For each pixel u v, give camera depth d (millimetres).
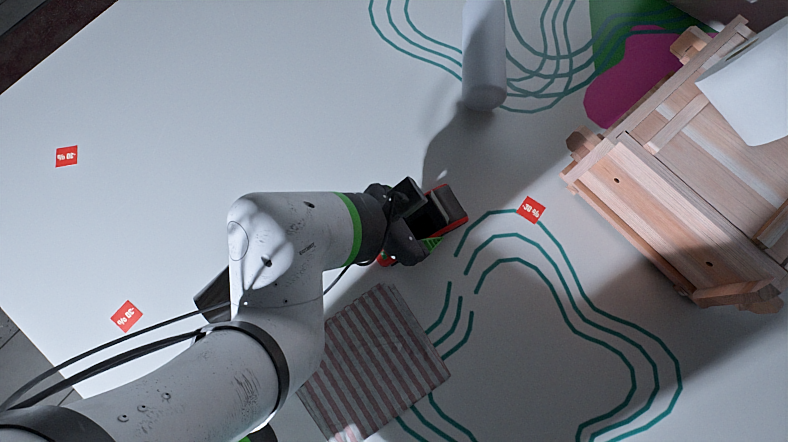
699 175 561
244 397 331
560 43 820
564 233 714
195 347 350
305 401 640
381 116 777
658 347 663
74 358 376
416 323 672
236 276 425
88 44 822
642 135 577
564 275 695
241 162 752
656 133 575
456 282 692
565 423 633
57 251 708
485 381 650
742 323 673
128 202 732
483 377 651
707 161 567
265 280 415
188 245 710
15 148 761
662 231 631
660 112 587
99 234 716
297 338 421
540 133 766
